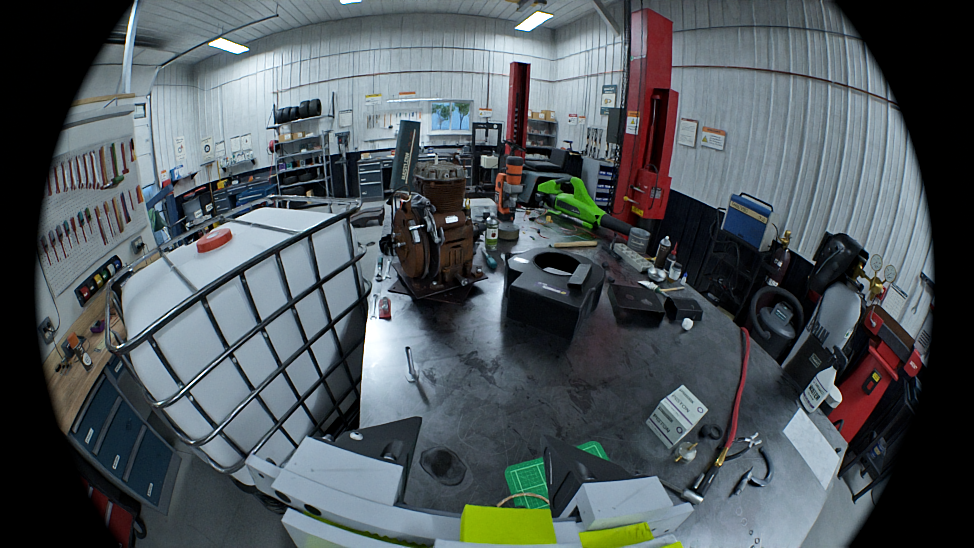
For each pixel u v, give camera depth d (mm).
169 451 751
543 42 5034
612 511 81
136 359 359
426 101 5318
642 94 1647
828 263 553
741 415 571
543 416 656
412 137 2739
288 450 941
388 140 5548
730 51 1618
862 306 688
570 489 104
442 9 4037
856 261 453
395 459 100
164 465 658
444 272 1066
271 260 862
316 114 4467
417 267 986
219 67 3205
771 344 1474
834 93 677
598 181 3353
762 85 1447
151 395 417
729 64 1720
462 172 976
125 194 845
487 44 4871
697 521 350
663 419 559
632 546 63
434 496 466
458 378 759
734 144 2087
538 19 3746
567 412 665
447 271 1067
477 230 1195
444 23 4391
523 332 939
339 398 1265
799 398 552
